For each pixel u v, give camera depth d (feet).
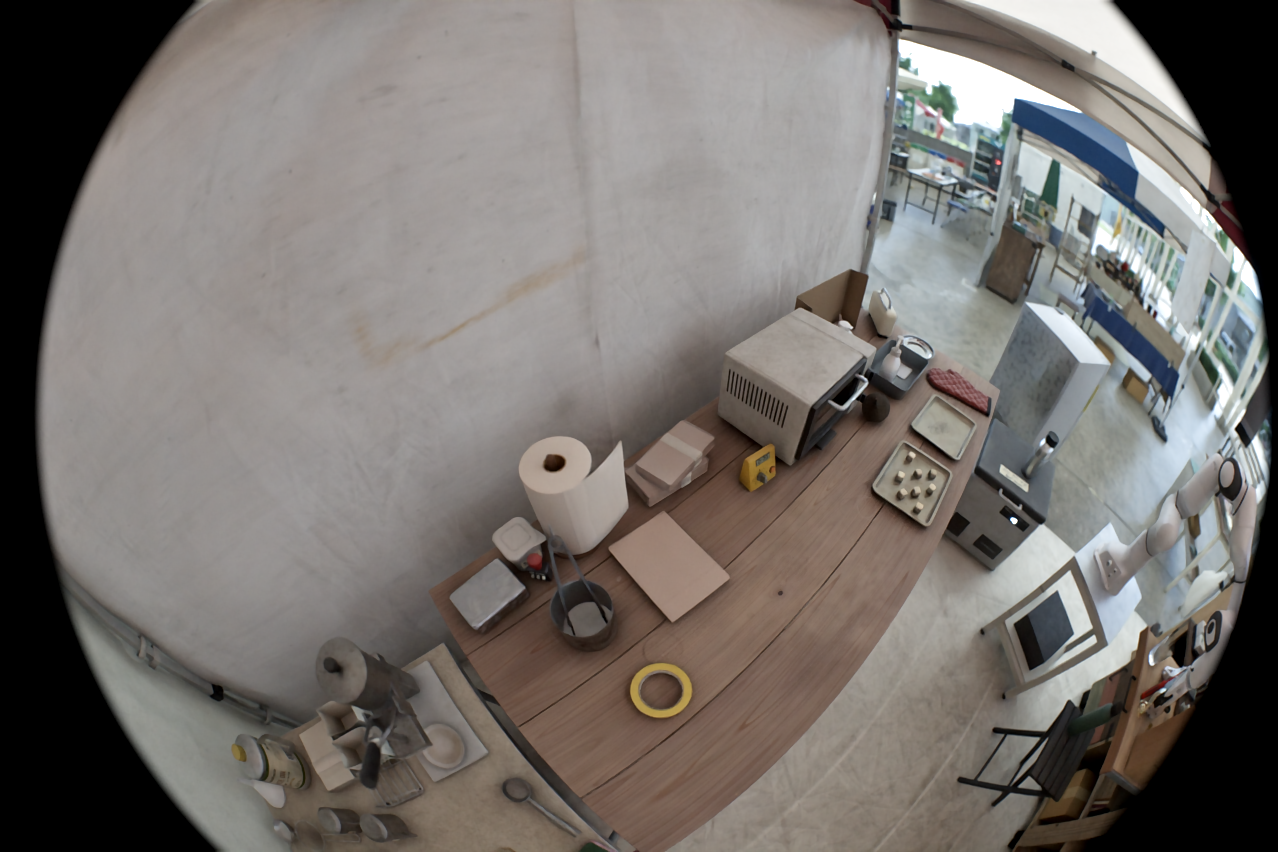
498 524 3.372
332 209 1.375
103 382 0.531
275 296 1.364
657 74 2.096
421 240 1.792
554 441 2.598
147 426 0.886
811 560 2.807
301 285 1.442
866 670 3.997
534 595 2.664
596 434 3.627
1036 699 2.931
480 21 1.247
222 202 0.906
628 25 1.751
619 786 1.742
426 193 1.670
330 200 1.346
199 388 1.157
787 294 4.667
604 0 1.554
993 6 1.687
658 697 2.175
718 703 2.130
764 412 3.260
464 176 1.762
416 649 3.438
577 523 2.588
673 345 3.827
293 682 2.300
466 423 2.624
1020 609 3.313
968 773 2.552
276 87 0.758
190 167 0.619
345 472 2.079
